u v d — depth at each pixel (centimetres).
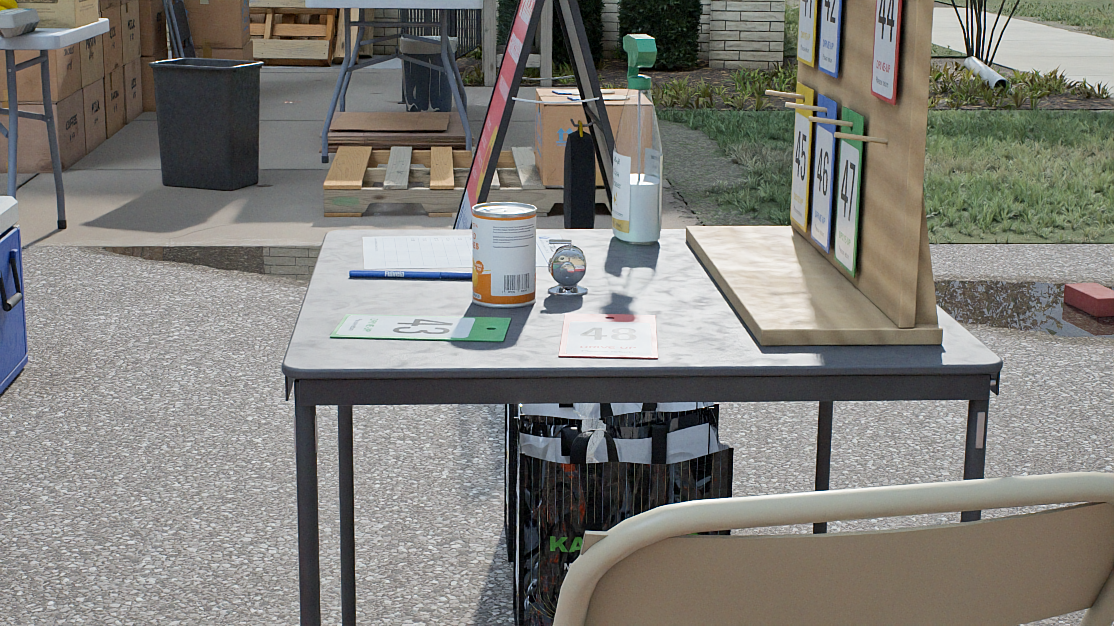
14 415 401.8
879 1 193.4
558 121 646.7
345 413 254.4
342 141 807.7
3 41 538.8
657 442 290.0
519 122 923.4
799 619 128.0
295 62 1205.1
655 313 203.2
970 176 736.3
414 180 697.9
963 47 1409.6
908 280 188.2
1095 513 128.0
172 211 658.3
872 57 200.3
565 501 270.9
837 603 127.5
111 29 855.4
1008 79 1157.5
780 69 1143.2
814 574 124.4
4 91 733.9
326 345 187.3
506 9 1197.8
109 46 850.3
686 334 193.6
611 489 270.9
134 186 712.5
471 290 213.9
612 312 203.4
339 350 185.3
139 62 937.2
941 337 189.9
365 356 183.0
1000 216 656.2
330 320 198.2
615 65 1221.7
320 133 816.8
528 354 184.5
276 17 1234.0
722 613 126.2
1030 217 653.0
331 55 1204.5
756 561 122.4
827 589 126.0
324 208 649.5
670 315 202.3
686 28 1177.4
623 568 121.7
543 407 309.9
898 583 127.2
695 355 184.9
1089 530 129.5
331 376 178.2
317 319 198.6
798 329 188.7
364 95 1037.3
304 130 883.7
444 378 179.4
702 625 127.0
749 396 182.1
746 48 1204.9
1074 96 1059.6
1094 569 134.0
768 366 181.2
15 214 429.9
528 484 269.8
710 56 1208.6
